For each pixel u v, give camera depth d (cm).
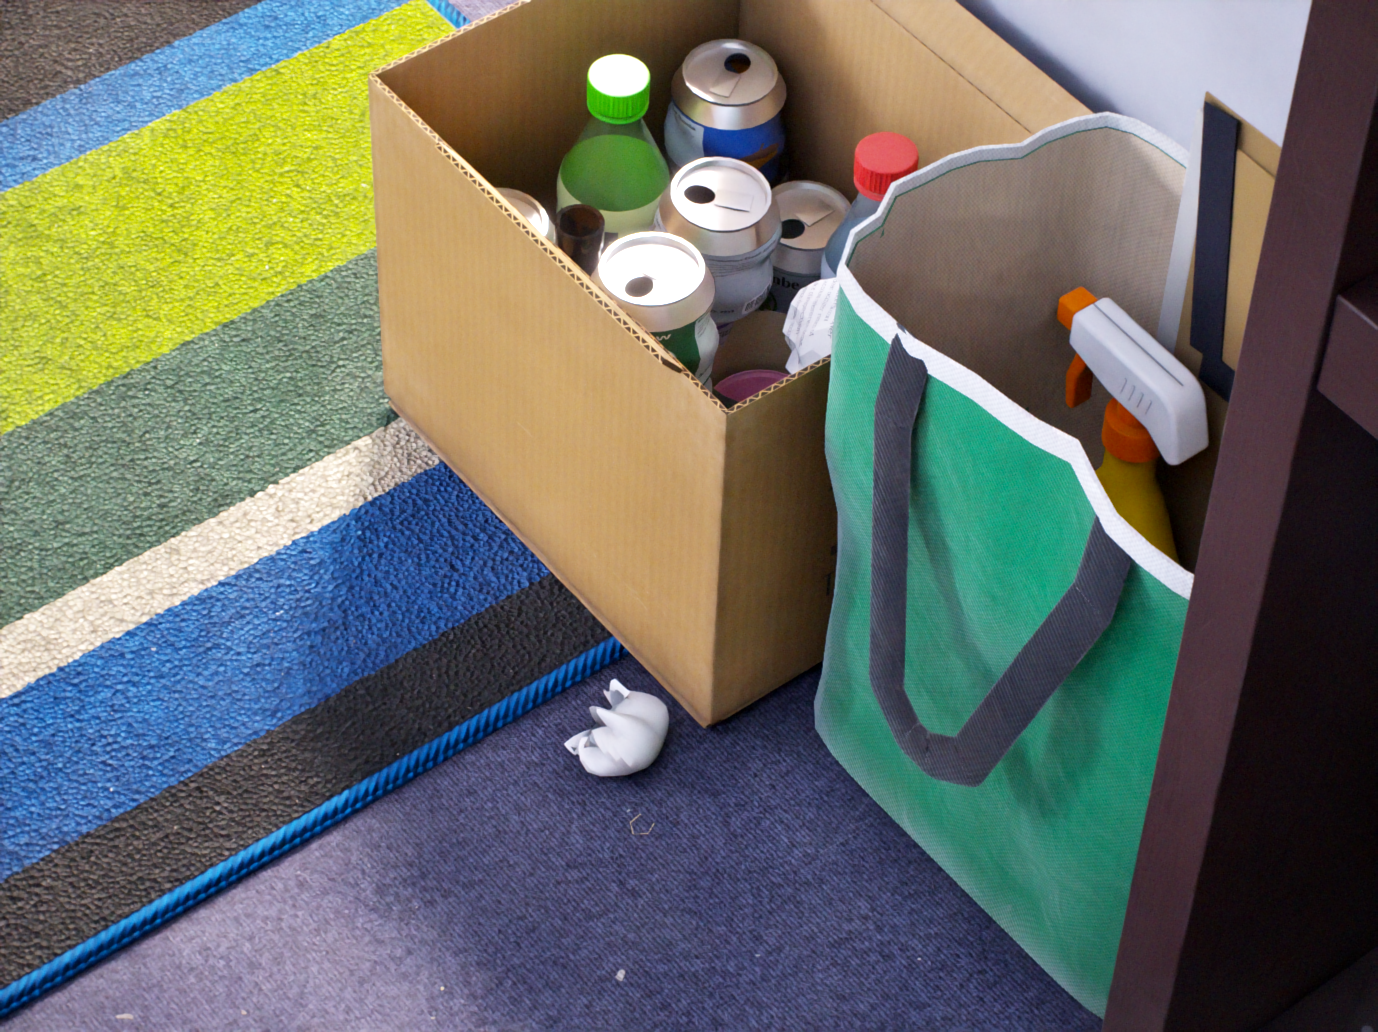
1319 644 148.2
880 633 173.8
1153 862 158.3
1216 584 143.7
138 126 223.7
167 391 208.6
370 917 184.9
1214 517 141.6
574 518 193.6
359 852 187.6
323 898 185.6
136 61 227.7
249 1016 180.7
